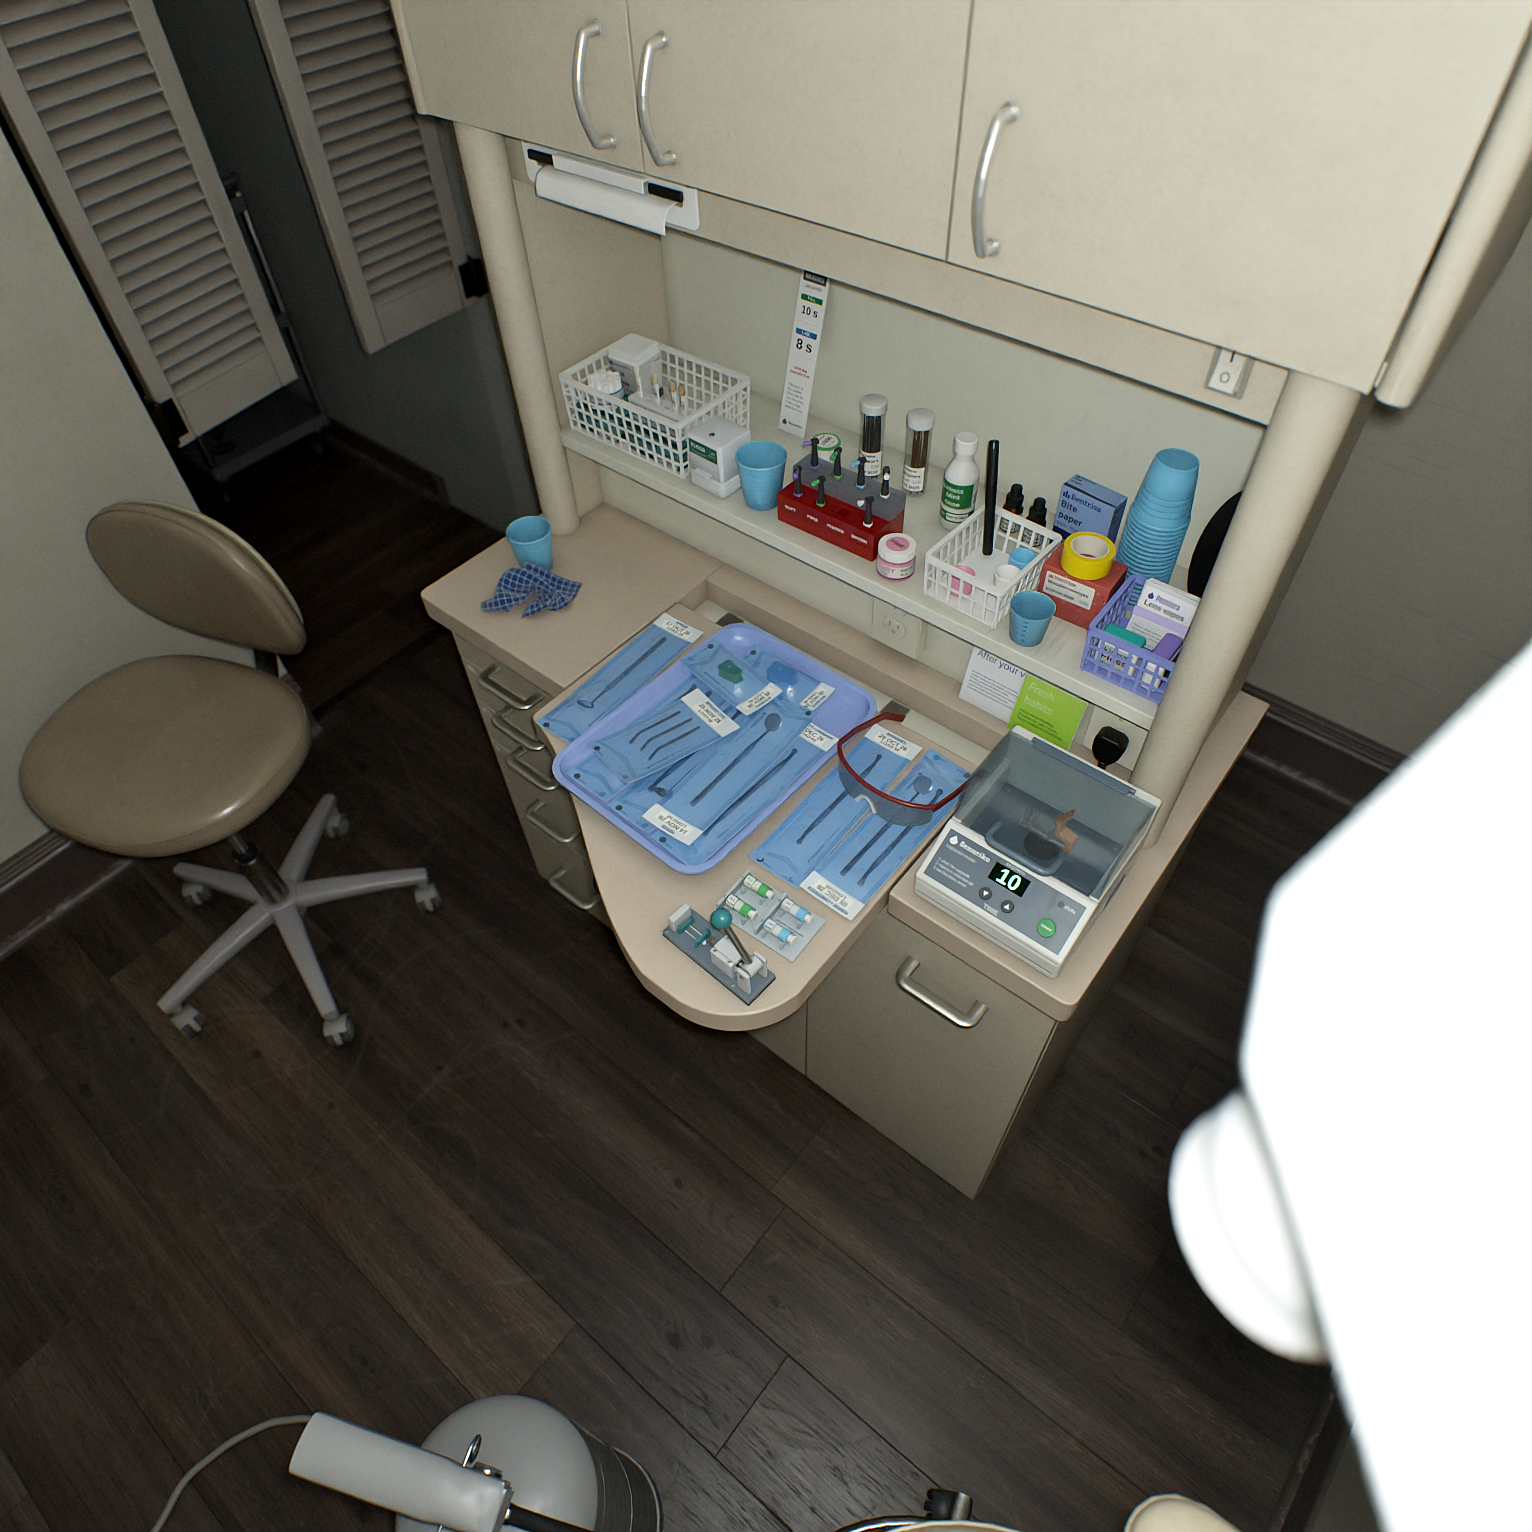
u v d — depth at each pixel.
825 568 1.212
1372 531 1.848
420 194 2.025
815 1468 1.444
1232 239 0.652
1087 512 1.138
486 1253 1.649
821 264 0.959
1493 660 1.846
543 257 1.250
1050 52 0.651
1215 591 0.848
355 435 3.157
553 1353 1.550
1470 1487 0.149
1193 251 0.673
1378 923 0.185
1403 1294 0.168
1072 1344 1.545
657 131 0.900
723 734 1.211
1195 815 1.143
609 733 1.231
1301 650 2.101
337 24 1.736
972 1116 1.371
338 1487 0.833
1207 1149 0.274
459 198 2.113
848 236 0.920
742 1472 1.442
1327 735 2.153
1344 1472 1.312
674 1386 1.518
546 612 1.393
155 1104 1.822
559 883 1.853
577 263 1.297
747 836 1.135
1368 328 0.633
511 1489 0.874
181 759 1.560
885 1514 1.405
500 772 2.339
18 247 1.512
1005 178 0.725
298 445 3.291
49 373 1.633
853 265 0.936
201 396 1.884
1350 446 0.964
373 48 1.809
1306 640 2.079
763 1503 1.417
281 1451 1.462
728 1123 1.789
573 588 1.424
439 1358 1.546
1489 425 1.611
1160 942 2.013
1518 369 1.535
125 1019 1.936
